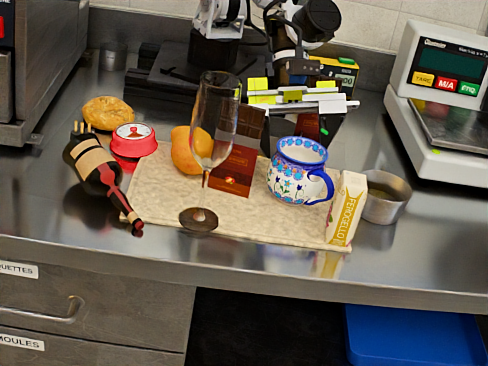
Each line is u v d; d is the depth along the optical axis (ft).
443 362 3.835
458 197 3.351
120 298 2.682
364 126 3.929
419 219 3.080
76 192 2.766
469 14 4.198
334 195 2.694
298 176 2.796
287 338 3.842
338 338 3.912
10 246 2.442
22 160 2.909
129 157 3.086
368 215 2.959
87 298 2.685
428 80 3.807
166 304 2.701
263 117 2.712
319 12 2.769
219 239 2.661
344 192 2.576
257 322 3.923
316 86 3.052
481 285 2.681
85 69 3.956
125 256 2.468
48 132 3.181
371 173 3.107
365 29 4.281
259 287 2.564
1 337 2.850
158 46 4.164
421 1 4.154
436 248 2.880
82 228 2.553
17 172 2.814
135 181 2.906
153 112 3.580
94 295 2.673
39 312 2.568
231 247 2.628
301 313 4.064
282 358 3.685
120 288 2.648
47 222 2.542
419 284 2.619
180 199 2.844
